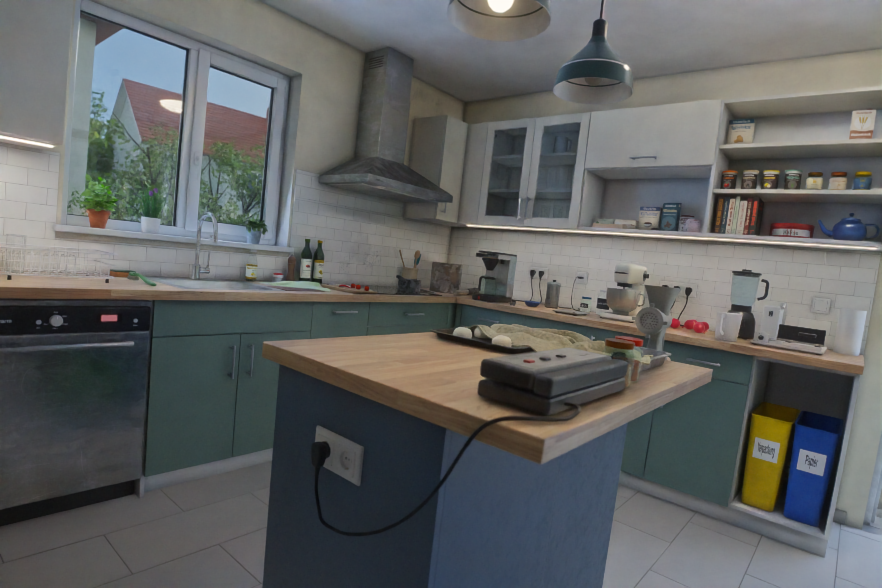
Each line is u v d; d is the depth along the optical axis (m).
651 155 2.984
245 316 2.403
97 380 1.948
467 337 1.614
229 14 2.728
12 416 1.755
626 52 2.992
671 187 3.226
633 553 2.162
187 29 2.596
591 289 3.569
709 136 2.781
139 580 1.650
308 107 3.180
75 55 2.337
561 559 1.387
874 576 2.145
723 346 2.475
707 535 2.385
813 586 2.030
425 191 3.384
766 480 2.436
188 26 2.580
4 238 2.134
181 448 2.251
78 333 1.881
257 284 2.786
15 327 1.726
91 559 1.722
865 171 2.422
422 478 0.936
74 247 2.335
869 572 2.175
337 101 3.338
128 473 2.080
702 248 3.107
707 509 2.597
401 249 3.968
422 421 0.937
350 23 3.017
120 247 2.483
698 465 2.570
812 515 2.315
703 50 2.842
